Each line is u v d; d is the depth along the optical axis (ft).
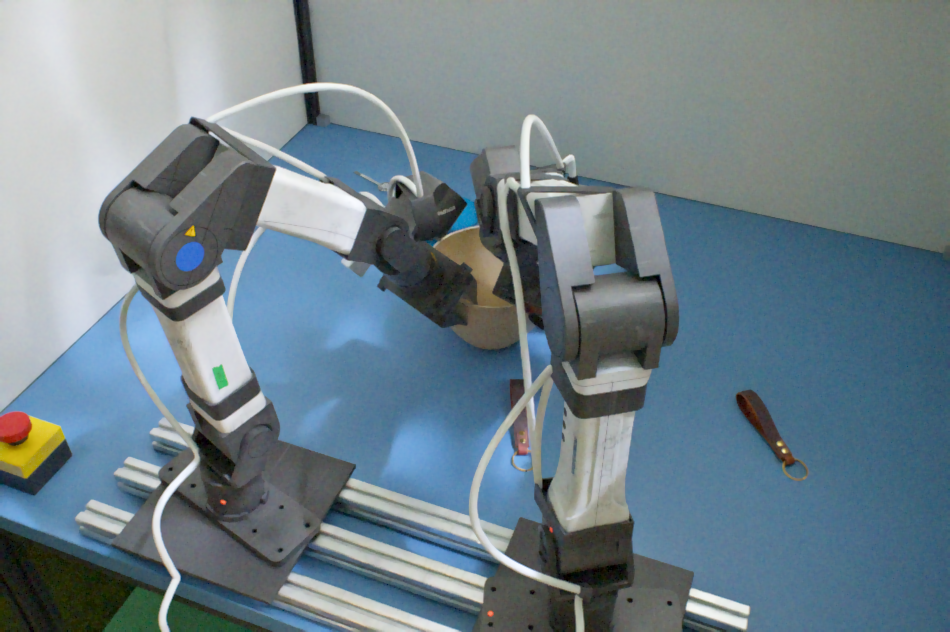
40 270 3.861
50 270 3.917
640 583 3.142
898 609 3.217
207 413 2.964
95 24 3.810
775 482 3.636
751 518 3.502
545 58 4.936
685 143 4.950
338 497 3.431
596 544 2.706
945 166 4.523
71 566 6.077
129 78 4.086
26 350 3.900
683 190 5.133
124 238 2.473
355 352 4.162
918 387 4.054
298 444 3.742
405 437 3.781
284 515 3.290
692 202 5.134
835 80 4.456
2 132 3.492
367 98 2.870
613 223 2.367
